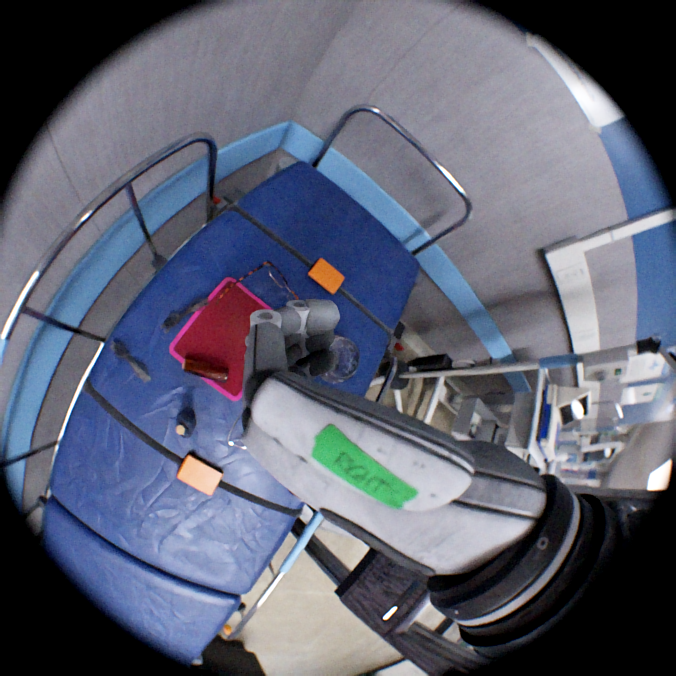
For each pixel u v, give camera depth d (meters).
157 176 0.341
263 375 0.065
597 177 0.237
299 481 0.057
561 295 0.592
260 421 0.057
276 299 0.471
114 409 0.276
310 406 0.054
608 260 0.378
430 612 1.242
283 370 0.071
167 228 0.538
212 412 0.372
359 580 0.316
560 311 0.683
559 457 0.876
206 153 0.430
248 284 0.446
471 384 1.600
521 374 1.130
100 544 0.158
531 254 0.607
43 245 0.142
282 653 0.520
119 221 0.313
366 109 0.401
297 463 0.057
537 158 0.344
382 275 0.627
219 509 0.332
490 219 0.612
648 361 0.386
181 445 0.331
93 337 0.311
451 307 1.081
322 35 0.239
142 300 0.334
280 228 0.503
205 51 0.132
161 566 0.218
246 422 0.073
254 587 0.721
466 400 1.182
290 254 0.506
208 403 0.371
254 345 0.076
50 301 0.215
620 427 1.958
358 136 0.587
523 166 0.394
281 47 0.229
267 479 0.393
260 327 0.085
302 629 0.701
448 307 1.093
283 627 0.659
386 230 0.679
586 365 0.374
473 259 0.789
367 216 0.648
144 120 0.183
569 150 0.250
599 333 0.585
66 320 0.275
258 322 0.088
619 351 0.283
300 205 0.538
